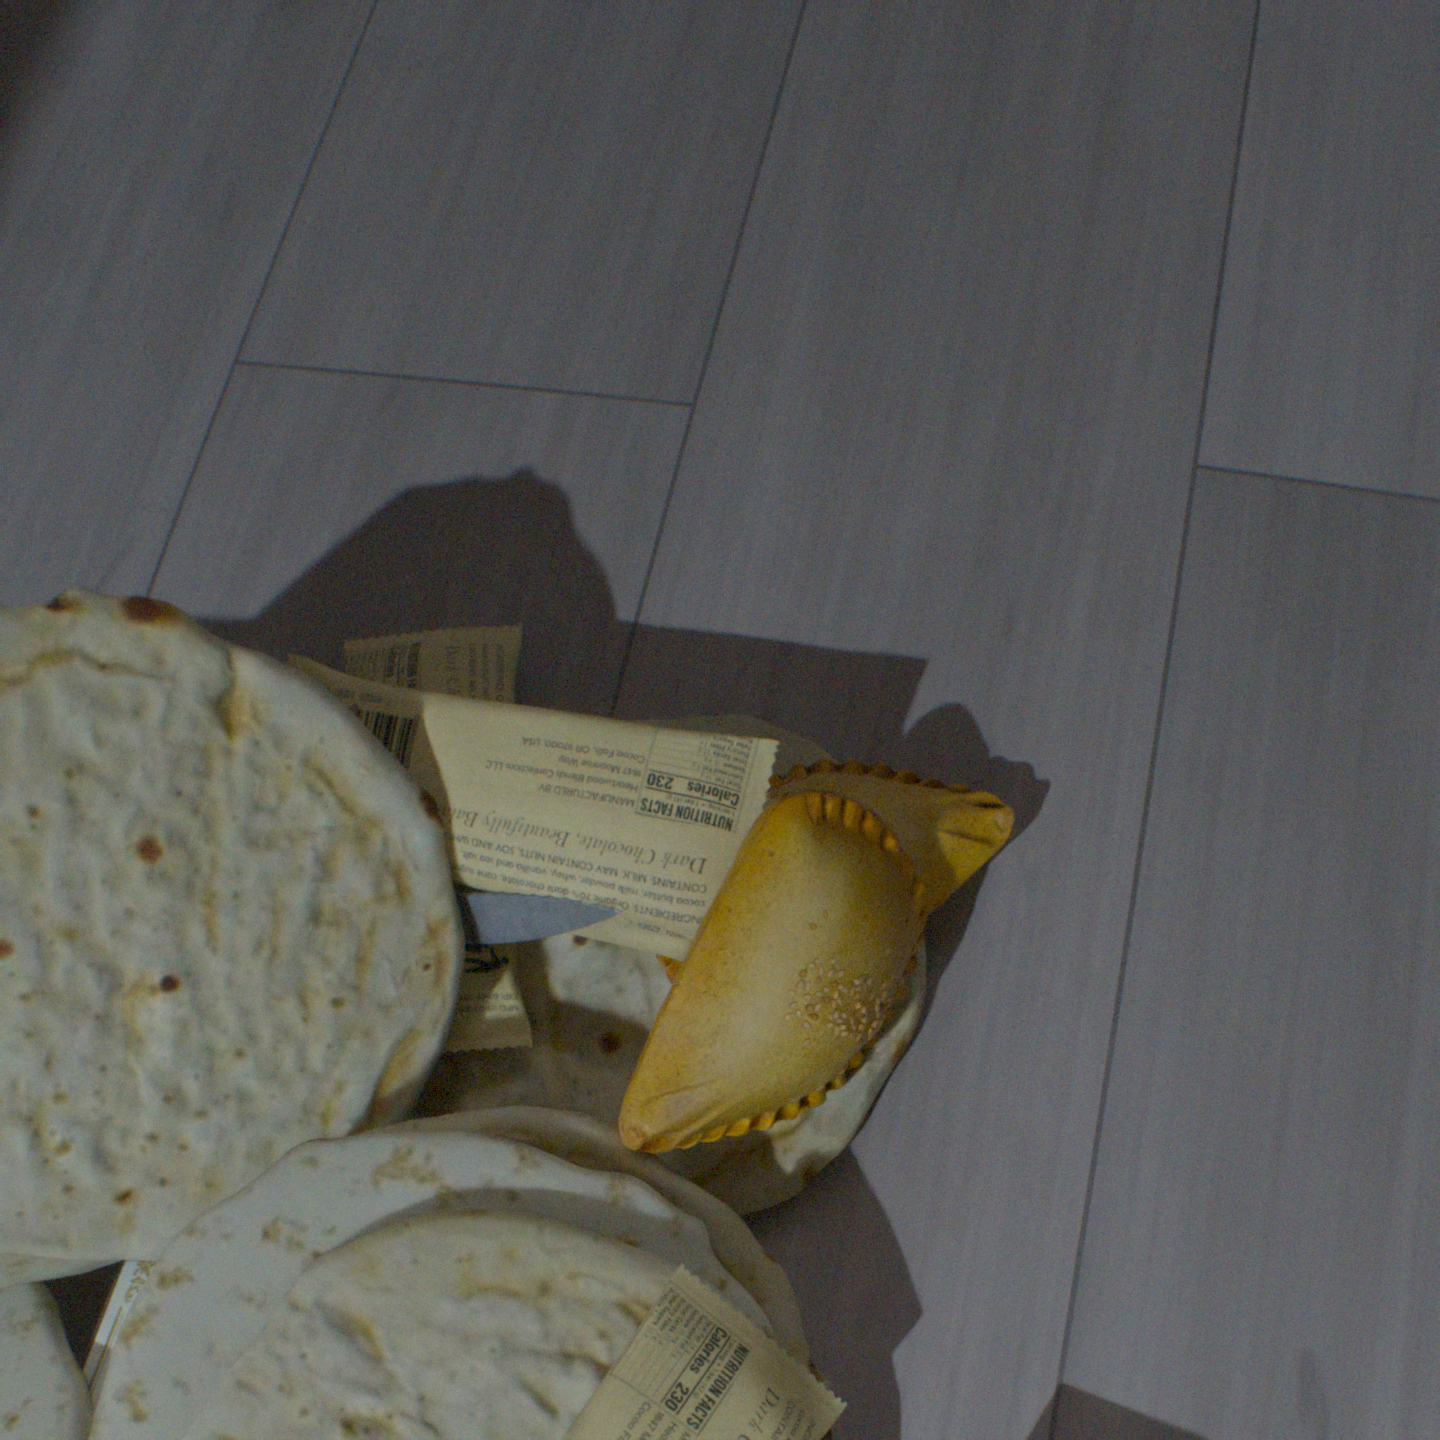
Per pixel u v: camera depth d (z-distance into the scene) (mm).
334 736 449
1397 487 565
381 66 651
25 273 632
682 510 580
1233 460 572
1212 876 529
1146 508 568
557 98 639
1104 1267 497
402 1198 436
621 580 573
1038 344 591
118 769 428
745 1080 461
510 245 619
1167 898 528
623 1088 511
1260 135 613
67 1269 479
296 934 459
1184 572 561
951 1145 510
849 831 468
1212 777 539
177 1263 415
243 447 600
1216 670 549
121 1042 447
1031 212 608
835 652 560
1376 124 611
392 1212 435
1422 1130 502
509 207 624
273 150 641
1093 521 568
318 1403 412
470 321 610
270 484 595
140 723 426
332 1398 413
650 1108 465
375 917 470
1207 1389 485
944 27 637
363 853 463
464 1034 507
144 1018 447
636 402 594
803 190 618
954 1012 522
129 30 667
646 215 619
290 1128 474
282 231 629
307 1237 426
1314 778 536
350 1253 420
